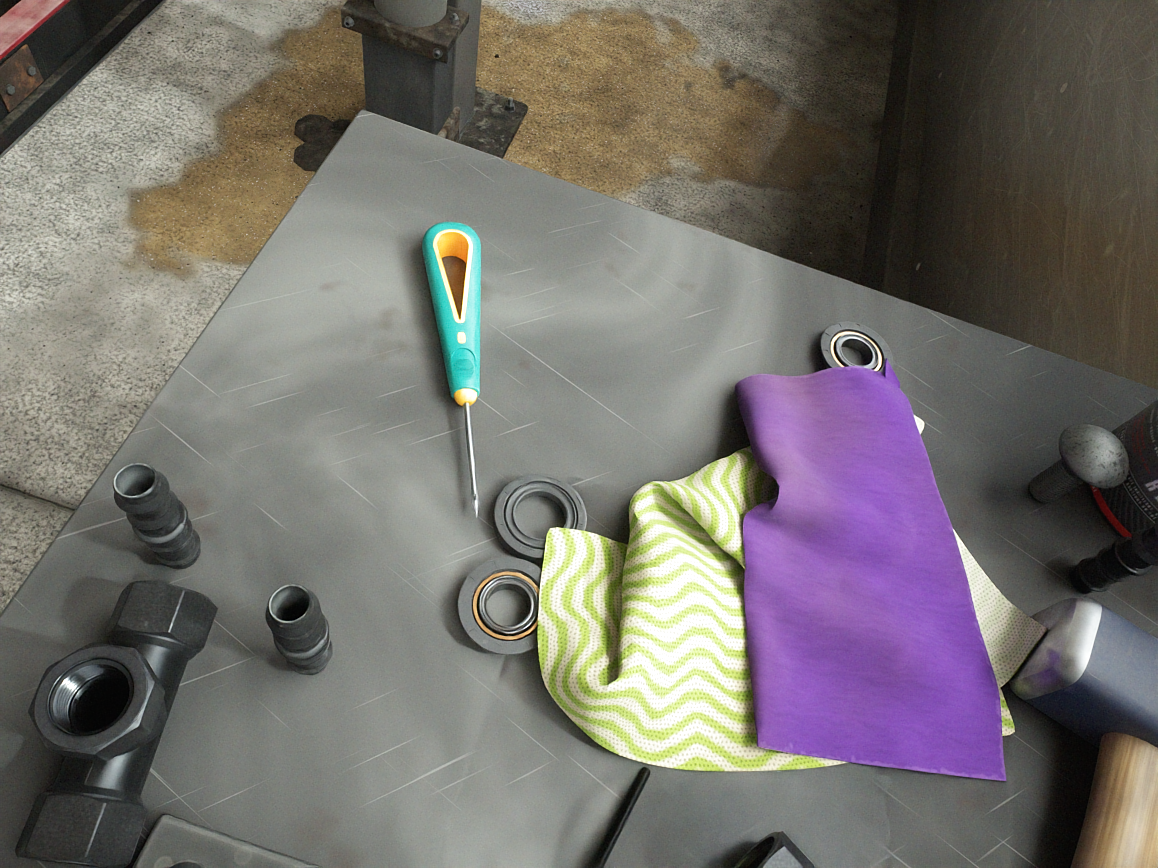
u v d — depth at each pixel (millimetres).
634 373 380
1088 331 920
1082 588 362
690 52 2031
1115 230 936
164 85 1649
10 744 261
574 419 361
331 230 389
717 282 419
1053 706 319
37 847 226
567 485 337
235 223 1509
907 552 347
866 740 309
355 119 429
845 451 365
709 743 299
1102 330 894
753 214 1780
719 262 426
